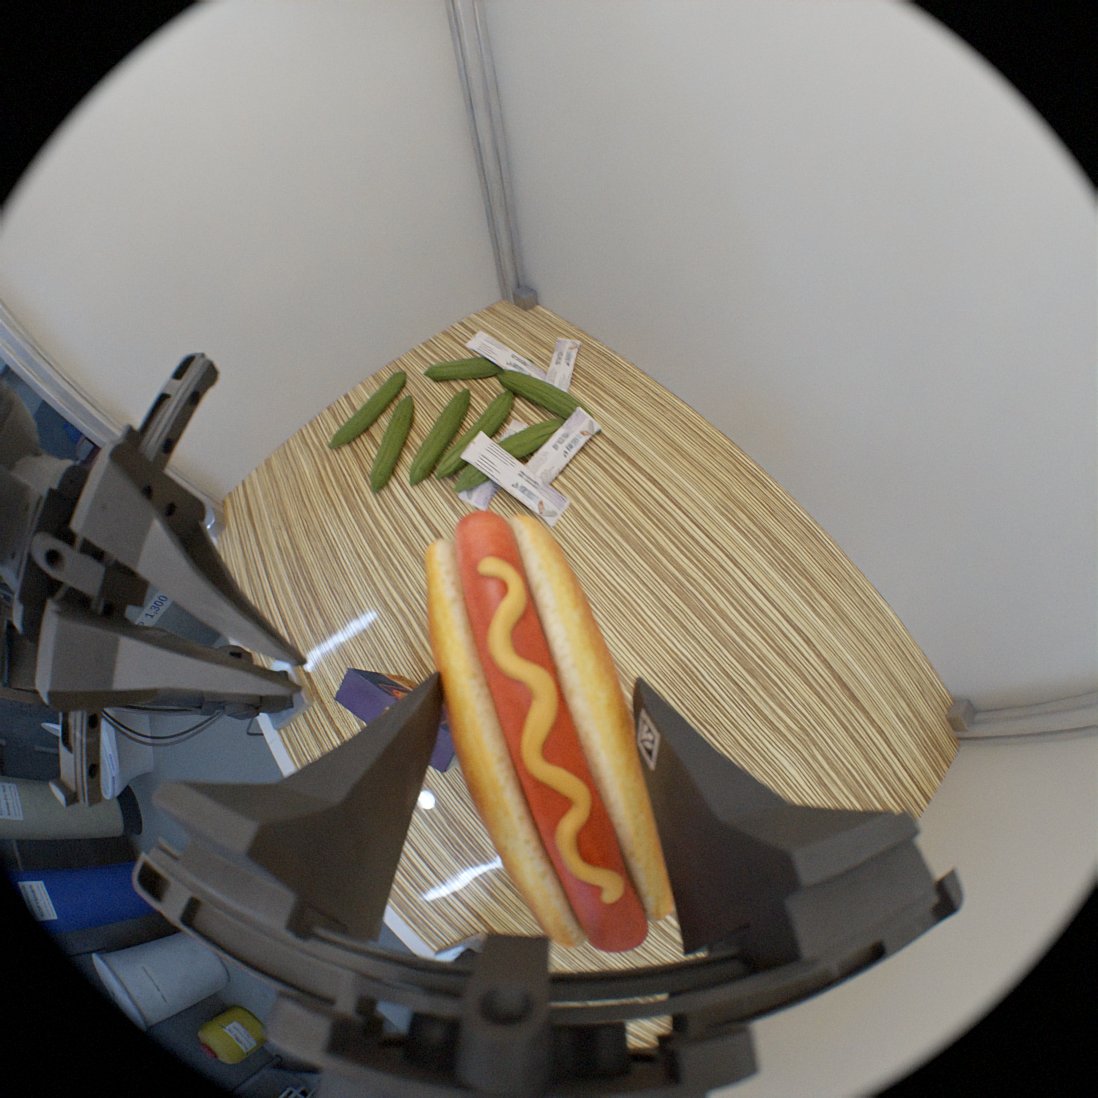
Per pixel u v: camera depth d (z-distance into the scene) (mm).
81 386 216
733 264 324
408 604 472
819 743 359
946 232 115
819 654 405
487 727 95
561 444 517
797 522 477
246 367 452
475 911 308
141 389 316
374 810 64
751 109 157
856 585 433
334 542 516
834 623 417
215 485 543
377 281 512
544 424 521
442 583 109
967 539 252
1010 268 82
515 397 594
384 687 323
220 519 539
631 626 443
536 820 86
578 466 533
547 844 82
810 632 417
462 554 110
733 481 509
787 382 380
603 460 535
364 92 222
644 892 76
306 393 578
